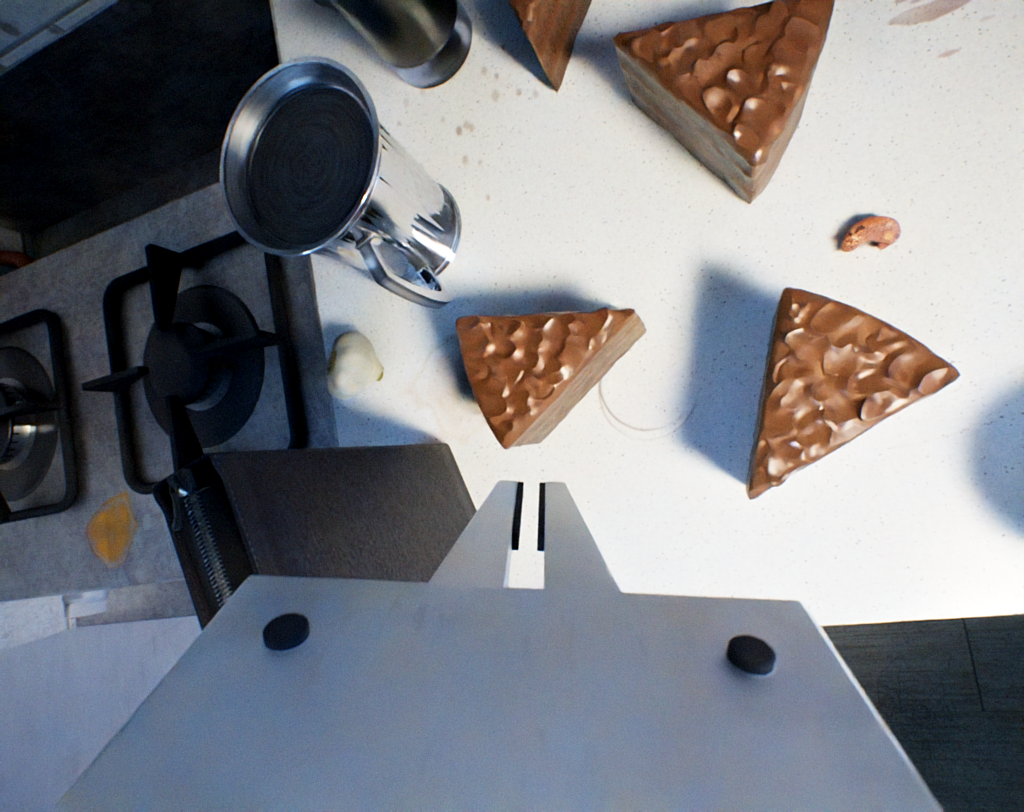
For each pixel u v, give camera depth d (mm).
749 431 340
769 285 336
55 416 607
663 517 357
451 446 408
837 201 324
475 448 402
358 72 437
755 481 278
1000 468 298
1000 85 299
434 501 351
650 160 361
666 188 357
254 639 78
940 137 308
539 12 322
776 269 335
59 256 608
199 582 229
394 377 425
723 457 345
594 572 128
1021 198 295
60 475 606
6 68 553
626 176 366
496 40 397
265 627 78
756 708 69
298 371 498
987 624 1010
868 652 1072
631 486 364
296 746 63
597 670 74
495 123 397
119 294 576
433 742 63
